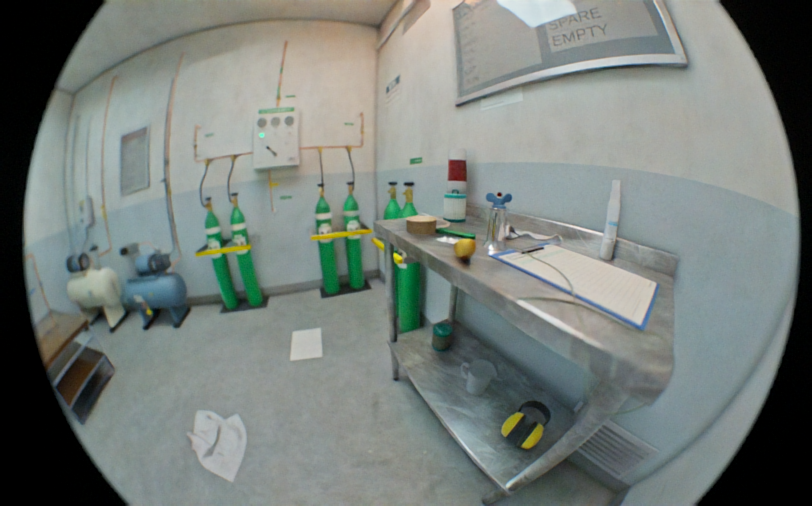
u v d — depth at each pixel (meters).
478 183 0.859
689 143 0.174
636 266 0.336
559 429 0.414
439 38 0.860
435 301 1.297
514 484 0.259
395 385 0.976
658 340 0.129
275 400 0.770
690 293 0.207
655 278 0.267
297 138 1.462
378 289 2.010
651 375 0.096
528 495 0.337
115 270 0.766
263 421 0.631
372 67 1.656
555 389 0.567
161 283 0.943
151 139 0.834
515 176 0.689
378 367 1.098
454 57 0.783
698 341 0.160
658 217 0.291
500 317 0.828
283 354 1.103
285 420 0.675
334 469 0.496
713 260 0.151
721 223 0.128
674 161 0.225
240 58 1.067
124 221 0.808
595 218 0.456
